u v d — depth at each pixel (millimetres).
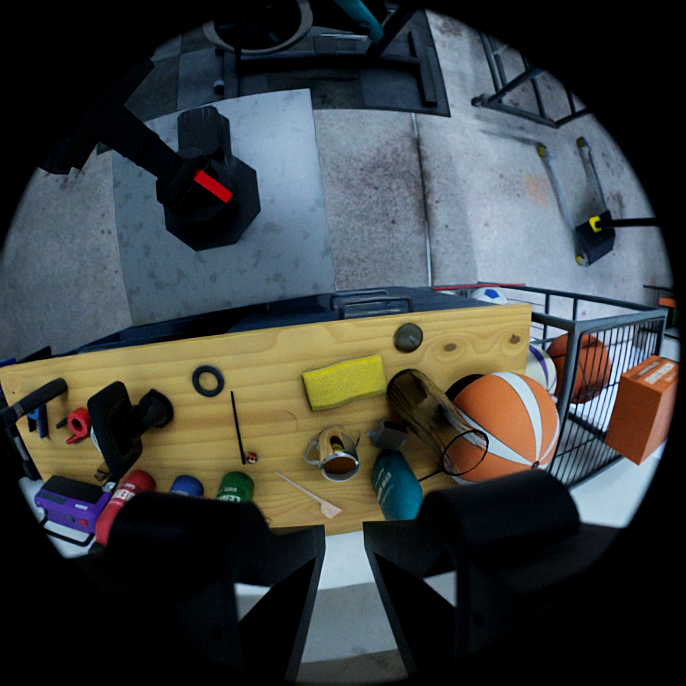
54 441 433
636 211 1434
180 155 311
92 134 112
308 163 505
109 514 340
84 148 114
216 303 553
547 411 342
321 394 451
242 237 527
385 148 1181
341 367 447
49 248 1052
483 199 1296
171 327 928
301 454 502
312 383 444
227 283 546
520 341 504
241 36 702
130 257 502
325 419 489
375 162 1195
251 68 981
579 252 1448
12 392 391
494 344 496
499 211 1322
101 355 409
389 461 483
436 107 1135
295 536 56
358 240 1283
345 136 1146
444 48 1034
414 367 485
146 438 457
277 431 484
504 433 338
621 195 1383
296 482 517
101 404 316
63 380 401
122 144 194
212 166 413
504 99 1146
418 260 1341
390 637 324
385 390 472
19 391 394
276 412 474
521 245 1386
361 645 315
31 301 1098
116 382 368
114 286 1175
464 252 1358
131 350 415
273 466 502
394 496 415
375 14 719
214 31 668
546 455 333
